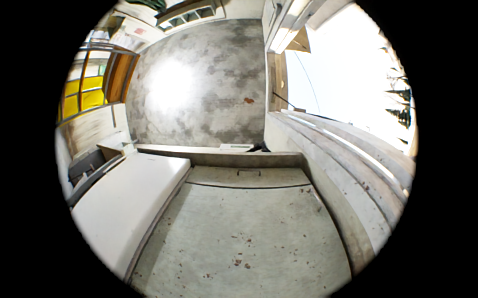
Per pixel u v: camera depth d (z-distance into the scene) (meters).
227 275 0.106
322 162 0.354
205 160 0.584
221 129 1.962
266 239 0.210
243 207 0.334
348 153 0.268
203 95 1.753
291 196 0.359
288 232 0.217
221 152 0.576
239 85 1.651
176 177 0.420
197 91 1.730
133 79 1.611
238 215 0.302
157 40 1.229
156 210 0.253
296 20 0.387
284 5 0.294
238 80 1.620
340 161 0.256
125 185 0.278
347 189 0.185
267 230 0.239
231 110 1.821
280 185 0.428
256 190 0.413
